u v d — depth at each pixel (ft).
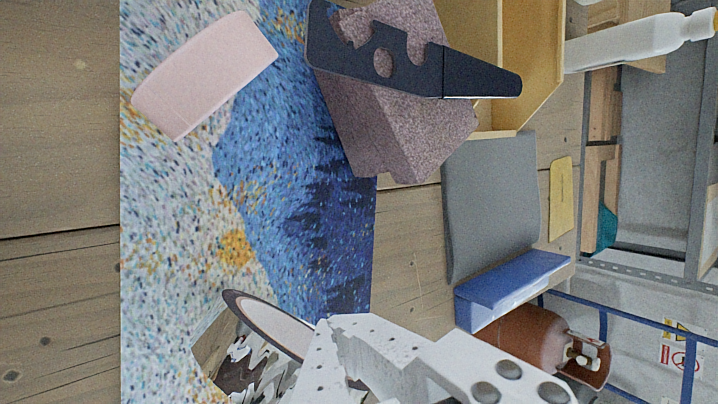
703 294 4.028
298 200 0.745
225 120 0.638
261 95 0.674
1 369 0.491
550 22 0.942
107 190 0.546
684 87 3.952
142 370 0.594
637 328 4.637
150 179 0.575
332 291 0.822
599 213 4.287
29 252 0.497
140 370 0.592
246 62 0.442
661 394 4.490
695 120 3.907
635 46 1.172
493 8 0.738
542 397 0.219
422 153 0.624
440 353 0.274
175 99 0.423
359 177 0.839
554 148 1.458
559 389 0.219
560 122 1.469
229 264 0.668
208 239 0.640
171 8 0.570
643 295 4.532
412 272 0.995
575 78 1.516
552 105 1.411
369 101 0.568
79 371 0.546
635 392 4.743
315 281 0.791
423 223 1.003
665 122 4.132
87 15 0.511
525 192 1.299
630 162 4.479
